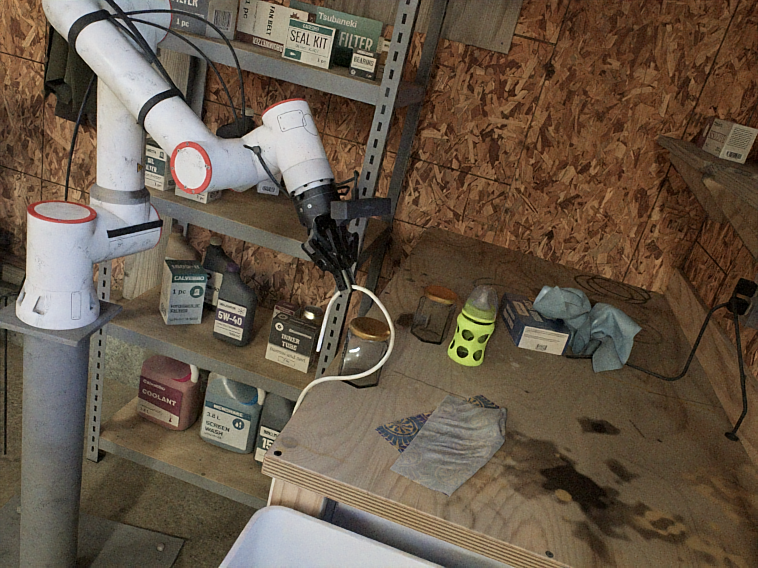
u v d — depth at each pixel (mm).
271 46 1605
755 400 1145
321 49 1481
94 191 1252
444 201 1979
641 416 1154
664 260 1872
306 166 993
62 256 1160
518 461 935
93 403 1908
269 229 1597
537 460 949
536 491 879
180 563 1720
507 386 1141
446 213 1990
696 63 1688
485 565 857
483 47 1795
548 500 867
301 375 1773
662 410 1195
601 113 1785
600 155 1822
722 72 1680
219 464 1963
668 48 1693
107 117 1199
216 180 965
